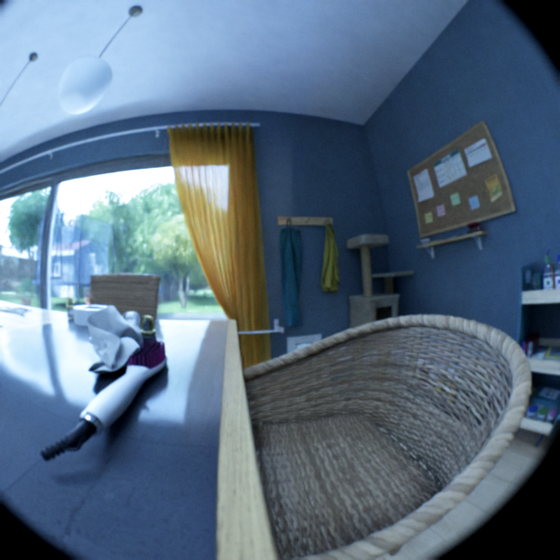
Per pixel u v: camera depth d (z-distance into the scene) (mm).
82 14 509
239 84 1624
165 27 916
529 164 425
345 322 1810
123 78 1306
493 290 783
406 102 1361
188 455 127
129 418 167
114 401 154
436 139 1157
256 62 1372
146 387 247
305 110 1982
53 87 1045
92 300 1041
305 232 1873
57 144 1728
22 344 269
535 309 435
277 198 1886
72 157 1734
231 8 840
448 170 1102
